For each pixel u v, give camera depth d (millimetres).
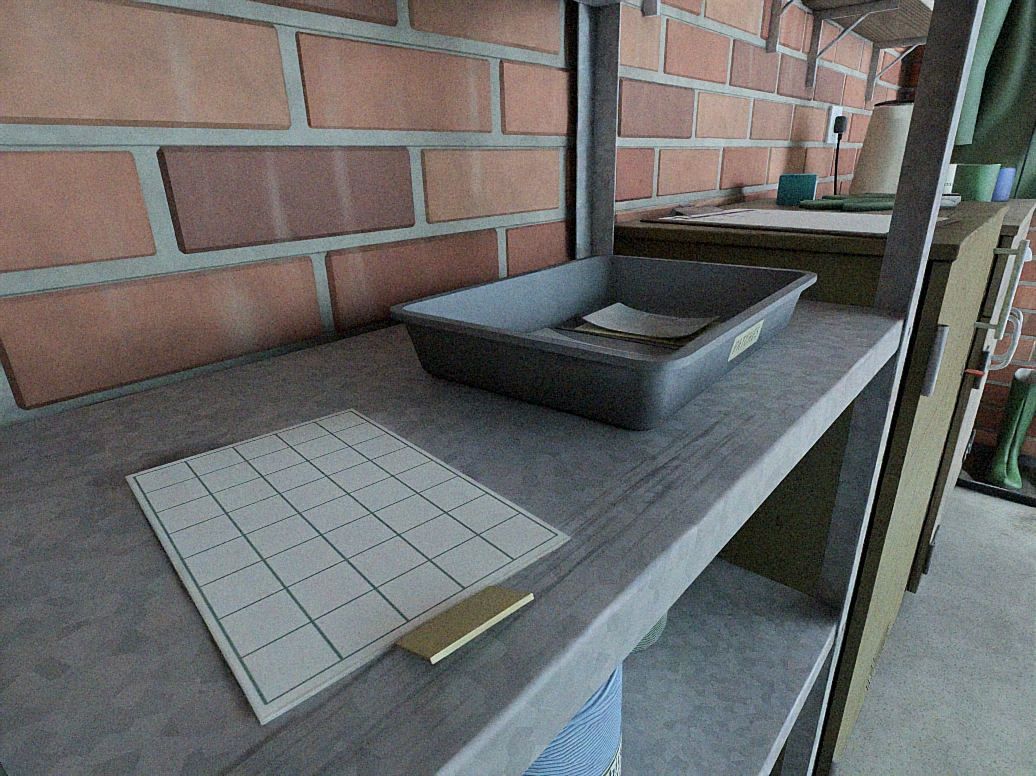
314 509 261
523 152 667
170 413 373
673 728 557
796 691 592
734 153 1080
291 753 155
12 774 151
